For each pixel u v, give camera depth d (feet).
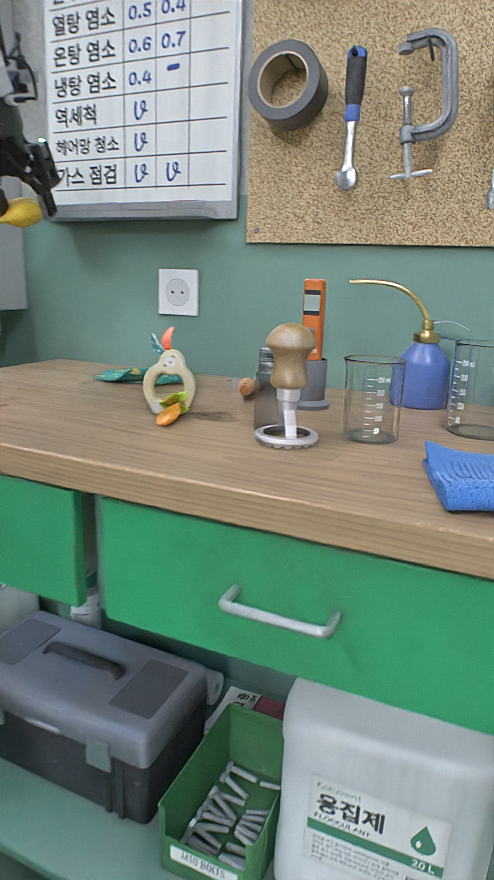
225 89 3.143
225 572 1.824
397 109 2.824
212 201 3.329
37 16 3.553
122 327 3.830
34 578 2.196
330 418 2.602
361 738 2.230
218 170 3.269
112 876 2.700
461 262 2.909
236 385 3.162
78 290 3.905
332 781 2.310
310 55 2.751
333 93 2.926
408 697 1.664
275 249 3.286
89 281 3.852
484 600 1.506
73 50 3.457
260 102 2.875
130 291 3.740
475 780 2.075
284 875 2.580
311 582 1.705
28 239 3.977
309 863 2.473
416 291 3.030
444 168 2.803
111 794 2.994
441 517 1.545
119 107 3.423
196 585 1.883
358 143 2.936
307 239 3.159
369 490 1.727
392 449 2.156
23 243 3.989
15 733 3.200
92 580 4.029
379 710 2.359
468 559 1.469
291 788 2.454
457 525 1.497
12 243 3.901
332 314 3.241
